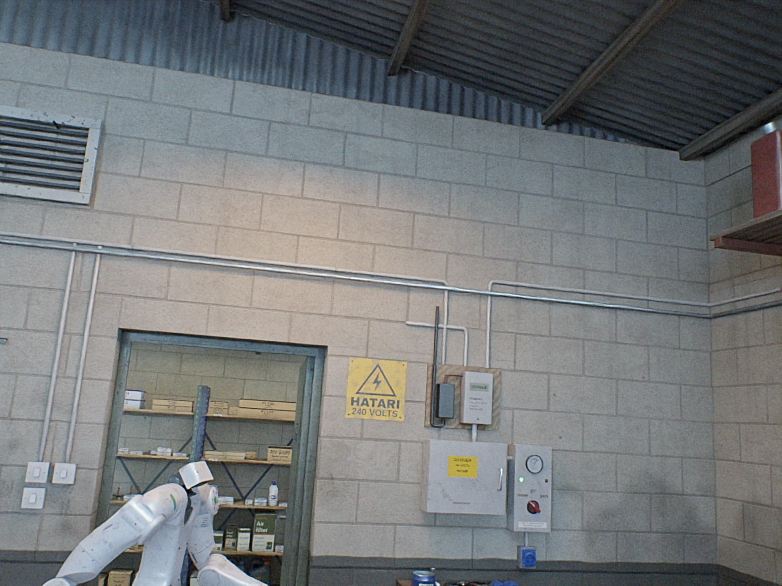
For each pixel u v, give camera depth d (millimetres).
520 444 3416
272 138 3421
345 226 3423
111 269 3135
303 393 3524
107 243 3131
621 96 3596
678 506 3556
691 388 3698
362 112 3557
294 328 3275
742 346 3529
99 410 3015
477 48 3460
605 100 3664
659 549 3490
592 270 3696
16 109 3119
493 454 3255
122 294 3125
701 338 3768
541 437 3454
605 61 3216
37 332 3019
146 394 6069
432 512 3141
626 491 3506
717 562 3548
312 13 3505
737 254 3638
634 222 3807
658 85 3450
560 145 3789
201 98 3376
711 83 3338
